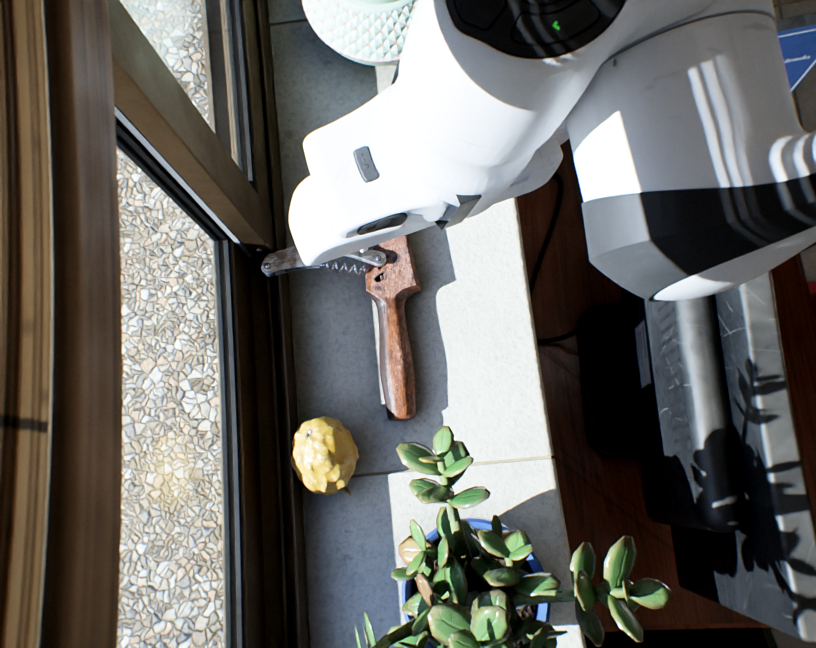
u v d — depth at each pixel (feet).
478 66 0.989
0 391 0.537
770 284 2.101
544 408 2.345
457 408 2.369
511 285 2.441
